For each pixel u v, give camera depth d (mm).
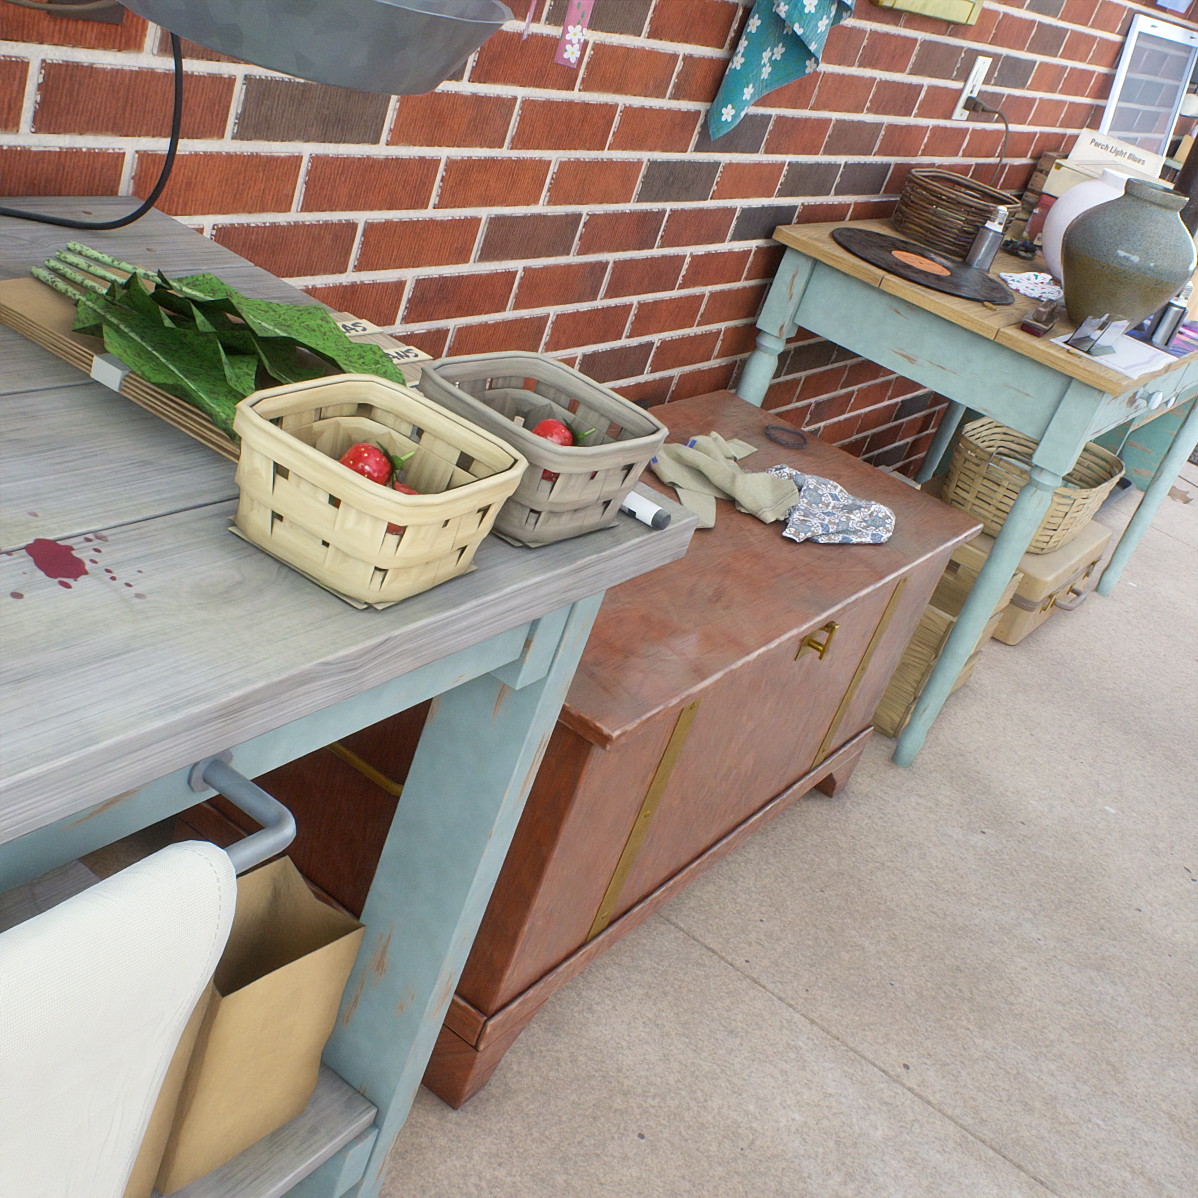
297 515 815
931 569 2177
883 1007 1977
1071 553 3273
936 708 2501
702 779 1759
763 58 2034
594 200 1946
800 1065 1830
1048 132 3349
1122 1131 1915
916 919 2175
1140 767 2843
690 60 1966
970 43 2727
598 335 2138
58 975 626
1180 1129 1956
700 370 2483
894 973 2048
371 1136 1263
